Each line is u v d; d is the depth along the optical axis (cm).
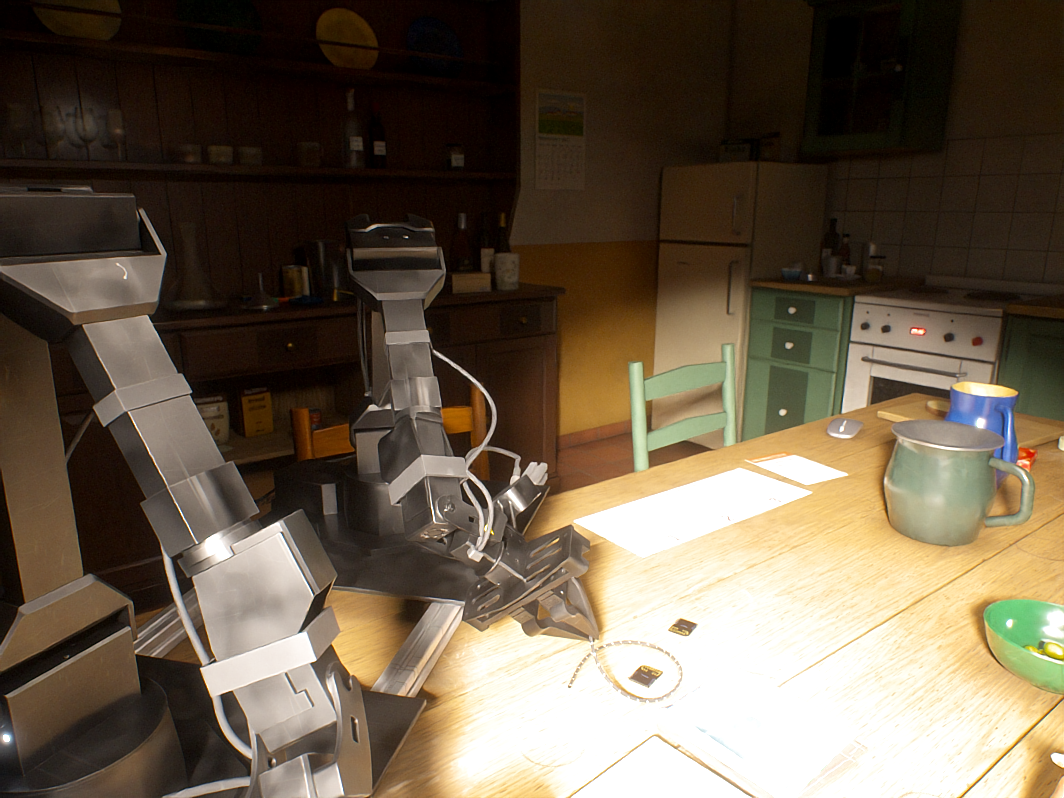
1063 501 123.3
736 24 400.8
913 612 89.8
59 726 50.0
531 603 72.5
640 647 82.7
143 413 40.0
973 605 91.4
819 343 321.2
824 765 64.9
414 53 286.4
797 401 334.4
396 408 70.8
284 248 282.2
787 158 388.8
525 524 105.6
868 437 157.1
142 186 250.1
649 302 408.3
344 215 293.4
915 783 63.3
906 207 343.2
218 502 40.9
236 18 254.6
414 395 71.6
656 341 396.4
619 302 395.0
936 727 70.1
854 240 365.6
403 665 75.2
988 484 103.9
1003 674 78.0
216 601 39.9
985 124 312.8
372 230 81.8
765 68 391.0
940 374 278.3
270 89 267.7
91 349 39.3
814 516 117.4
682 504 121.6
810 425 165.6
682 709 71.1
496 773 64.4
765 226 347.2
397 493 68.7
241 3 254.4
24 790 46.8
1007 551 105.6
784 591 94.6
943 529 105.4
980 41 309.6
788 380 336.5
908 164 339.5
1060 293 296.9
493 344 294.9
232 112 261.8
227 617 39.9
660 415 402.4
